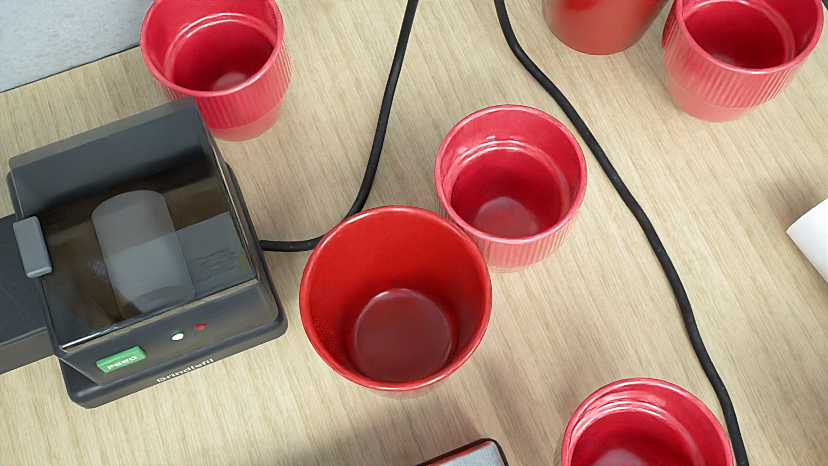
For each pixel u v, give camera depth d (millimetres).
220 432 571
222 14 606
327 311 541
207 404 577
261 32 603
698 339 576
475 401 573
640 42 653
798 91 637
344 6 668
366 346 580
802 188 614
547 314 590
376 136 626
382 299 589
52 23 615
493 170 593
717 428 476
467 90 644
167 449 568
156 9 568
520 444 564
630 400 518
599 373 577
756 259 599
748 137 627
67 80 654
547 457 561
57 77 655
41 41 626
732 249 602
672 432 518
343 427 570
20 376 585
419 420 570
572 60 650
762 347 580
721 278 595
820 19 552
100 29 637
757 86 555
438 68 650
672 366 578
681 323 586
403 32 615
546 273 599
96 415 576
